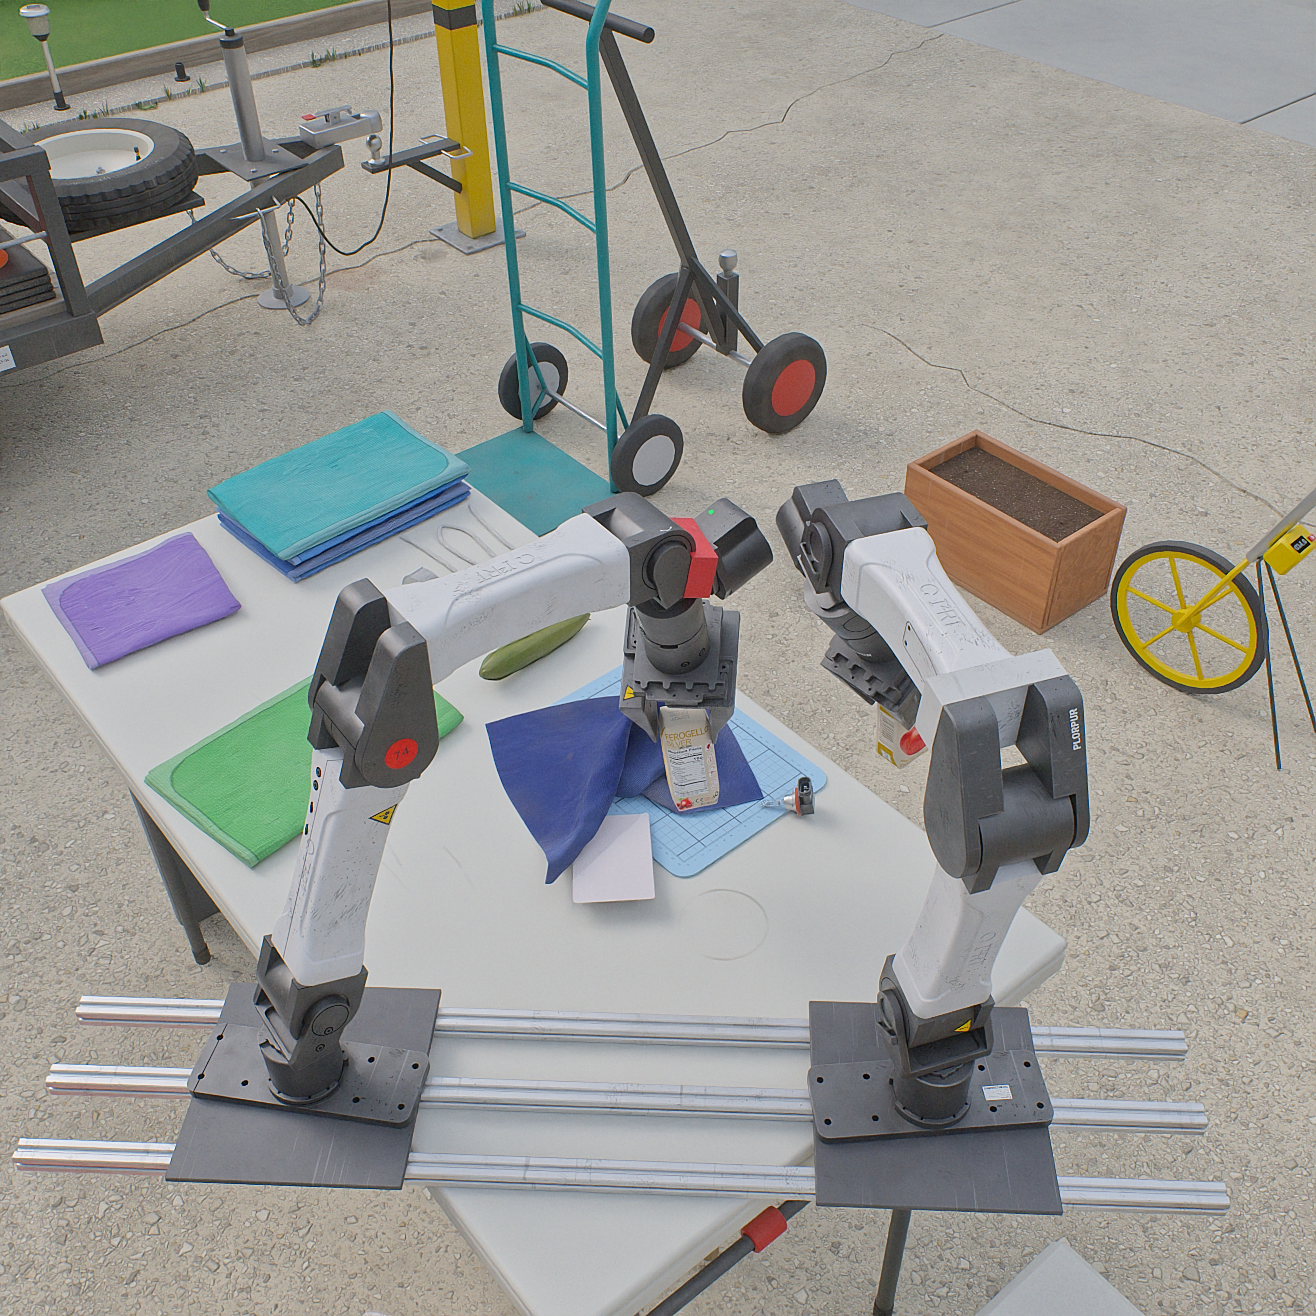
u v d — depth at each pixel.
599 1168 1.164
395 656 0.964
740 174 4.734
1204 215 4.429
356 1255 1.896
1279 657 2.807
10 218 3.414
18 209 3.029
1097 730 2.654
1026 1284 1.471
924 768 2.584
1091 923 2.307
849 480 3.312
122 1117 2.060
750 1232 1.376
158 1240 1.916
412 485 1.888
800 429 3.489
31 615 1.767
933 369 3.708
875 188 4.628
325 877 1.070
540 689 1.647
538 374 3.408
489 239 4.337
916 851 1.448
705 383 3.669
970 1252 1.888
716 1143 1.200
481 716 1.613
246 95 3.680
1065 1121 1.194
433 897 1.411
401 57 5.714
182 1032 2.170
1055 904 2.338
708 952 1.354
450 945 1.365
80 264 4.270
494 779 1.536
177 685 1.661
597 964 1.345
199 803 1.500
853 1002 1.276
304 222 4.483
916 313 3.951
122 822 2.508
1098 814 2.491
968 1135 1.174
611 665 1.678
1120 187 4.606
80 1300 1.855
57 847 2.465
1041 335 3.843
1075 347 3.789
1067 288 4.056
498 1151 1.198
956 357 3.756
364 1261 1.890
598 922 1.384
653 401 3.602
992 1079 1.202
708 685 1.227
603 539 1.069
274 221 3.918
